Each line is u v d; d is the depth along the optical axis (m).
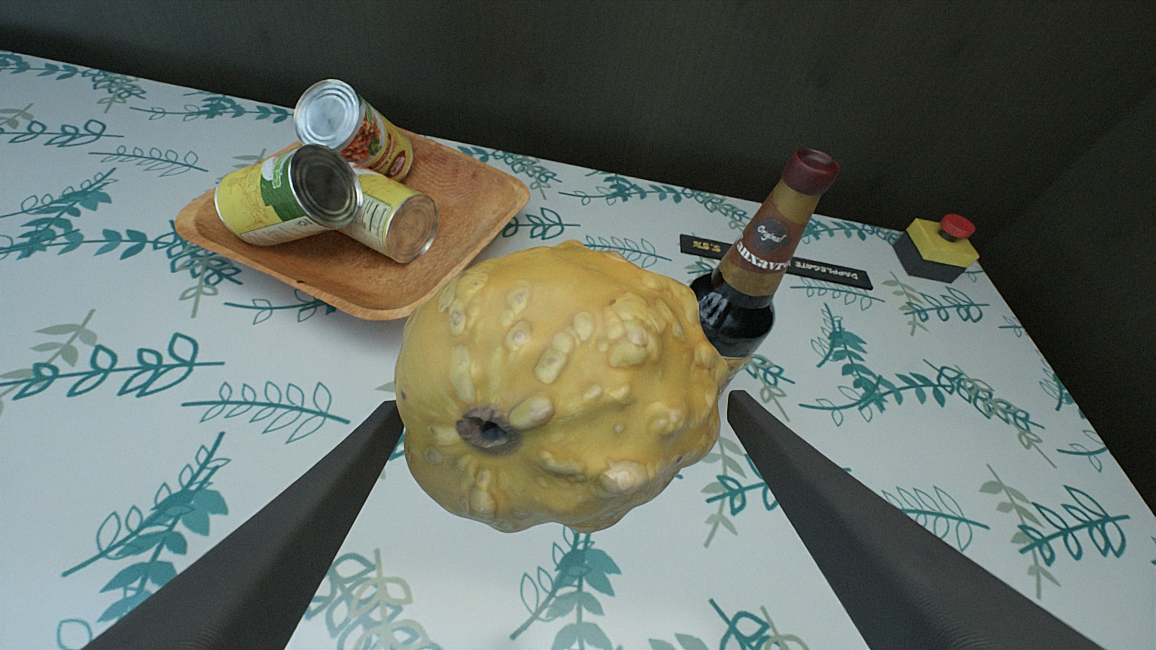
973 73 0.649
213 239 0.446
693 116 0.722
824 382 0.527
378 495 0.373
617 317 0.077
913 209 0.812
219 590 0.053
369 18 0.655
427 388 0.077
